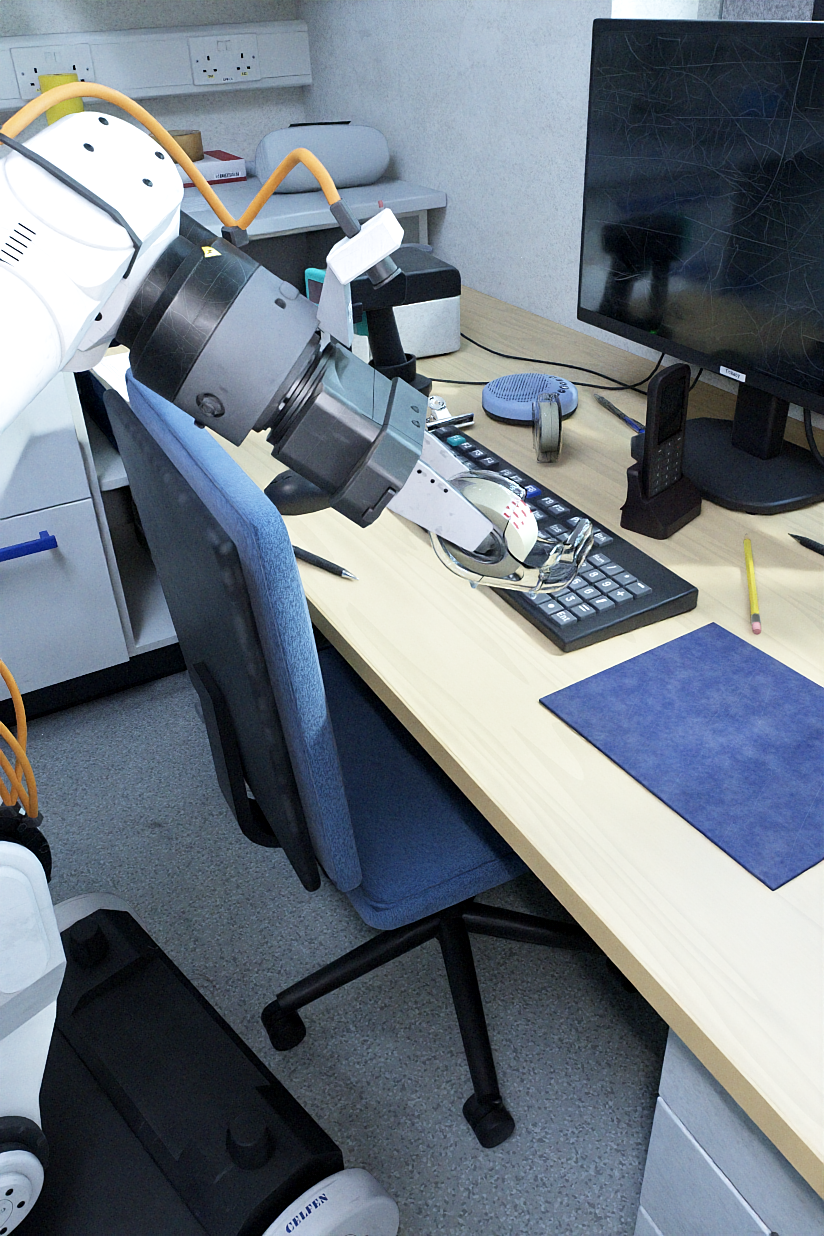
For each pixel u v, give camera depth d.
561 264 1.551
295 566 0.758
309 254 2.318
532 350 1.482
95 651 1.898
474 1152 1.225
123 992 1.213
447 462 0.587
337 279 0.503
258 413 0.509
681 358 1.103
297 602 0.771
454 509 0.549
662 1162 0.703
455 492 0.545
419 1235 1.147
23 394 0.418
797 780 0.680
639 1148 1.222
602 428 1.221
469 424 1.227
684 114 0.995
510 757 0.714
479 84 1.601
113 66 1.921
